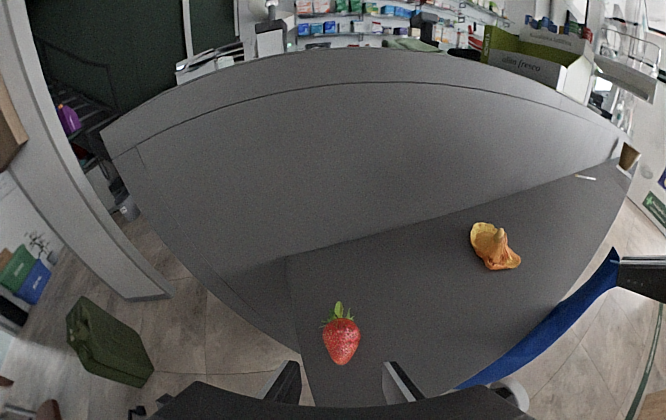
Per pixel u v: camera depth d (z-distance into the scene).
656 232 1.126
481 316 0.180
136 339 0.431
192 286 0.835
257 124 0.134
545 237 0.260
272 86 0.119
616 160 0.744
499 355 0.145
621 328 0.537
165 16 0.690
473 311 0.185
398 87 0.156
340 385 0.131
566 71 0.185
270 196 0.178
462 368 0.141
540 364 0.581
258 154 0.149
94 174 0.805
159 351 0.485
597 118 0.326
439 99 0.175
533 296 0.189
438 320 0.180
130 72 0.812
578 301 0.115
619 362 0.388
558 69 0.183
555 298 0.182
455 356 0.151
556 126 0.271
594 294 0.100
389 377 0.080
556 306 0.181
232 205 0.166
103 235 0.351
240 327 0.732
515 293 0.196
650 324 0.427
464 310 0.187
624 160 0.603
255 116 0.129
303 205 0.199
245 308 0.277
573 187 0.386
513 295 0.194
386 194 0.230
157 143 0.098
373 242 0.255
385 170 0.209
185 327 0.646
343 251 0.244
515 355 0.163
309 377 0.134
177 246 0.160
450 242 0.257
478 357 0.147
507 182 0.313
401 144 0.195
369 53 0.128
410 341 0.165
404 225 0.279
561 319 0.126
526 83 0.189
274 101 0.128
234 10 1.056
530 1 1.351
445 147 0.217
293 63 0.114
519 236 0.263
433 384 0.132
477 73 0.165
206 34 1.102
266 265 0.233
